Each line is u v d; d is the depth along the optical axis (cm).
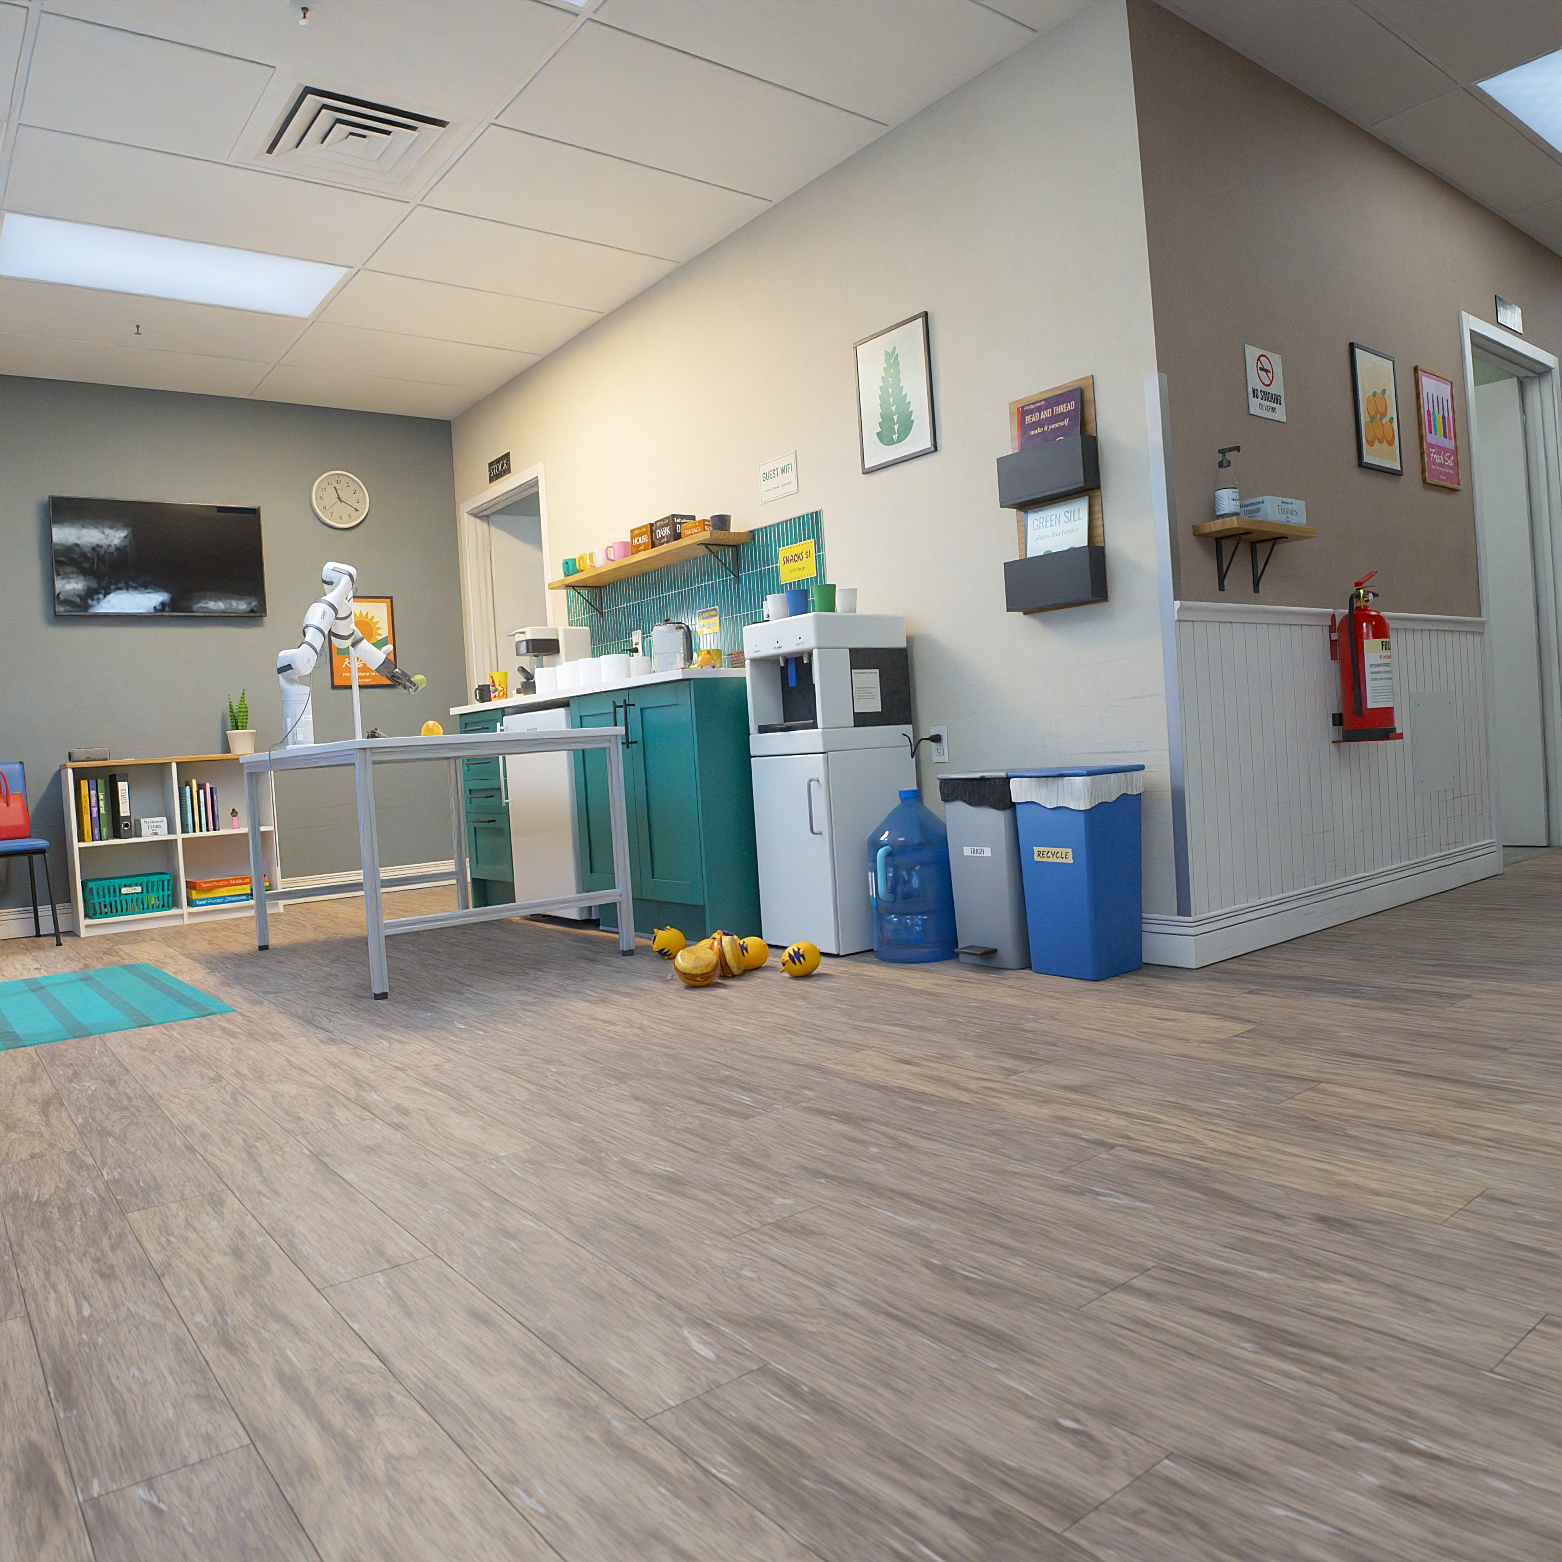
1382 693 338.1
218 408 578.9
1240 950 314.4
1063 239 319.9
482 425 622.3
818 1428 108.6
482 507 631.6
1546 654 490.8
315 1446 109.4
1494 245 447.3
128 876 544.8
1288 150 347.2
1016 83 328.3
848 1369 119.0
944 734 368.2
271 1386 121.0
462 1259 151.9
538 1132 203.8
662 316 479.5
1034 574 327.0
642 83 332.4
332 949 433.4
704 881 376.1
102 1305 141.7
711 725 378.0
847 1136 191.9
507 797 489.3
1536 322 472.6
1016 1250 144.5
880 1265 143.0
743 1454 105.2
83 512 534.6
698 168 385.8
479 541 647.2
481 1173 184.5
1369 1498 91.6
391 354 540.7
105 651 545.9
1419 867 384.5
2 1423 114.3
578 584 521.5
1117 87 302.2
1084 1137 183.4
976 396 349.1
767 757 373.7
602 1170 182.9
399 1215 168.3
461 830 489.8
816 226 400.7
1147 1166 169.1
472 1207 170.1
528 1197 173.0
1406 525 387.1
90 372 528.0
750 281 431.7
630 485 507.1
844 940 355.0
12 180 352.0
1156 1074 213.8
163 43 292.4
